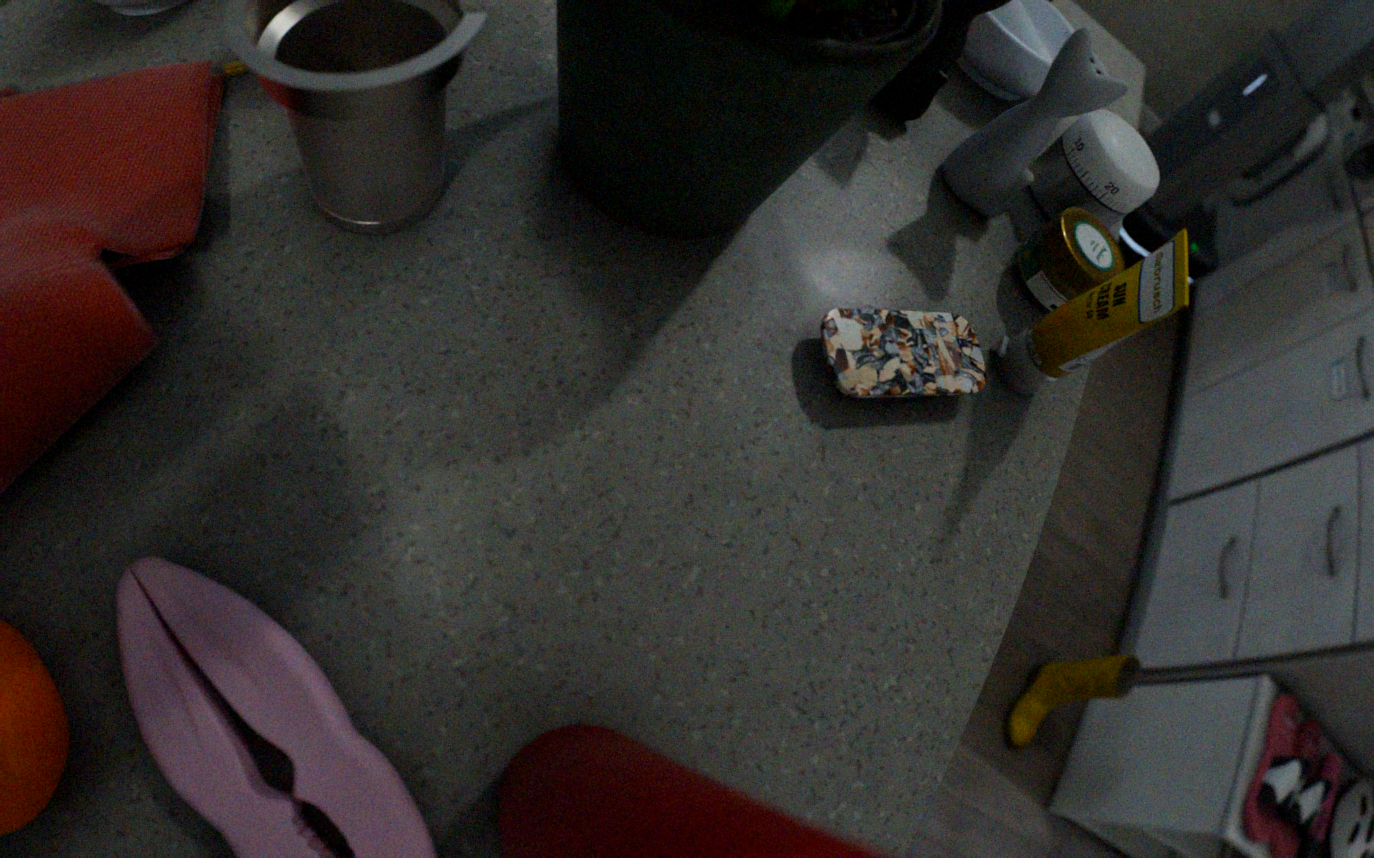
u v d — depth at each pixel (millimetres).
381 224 240
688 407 258
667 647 224
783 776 219
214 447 202
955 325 294
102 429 190
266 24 179
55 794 145
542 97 291
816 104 194
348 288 235
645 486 242
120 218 202
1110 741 1172
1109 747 1163
